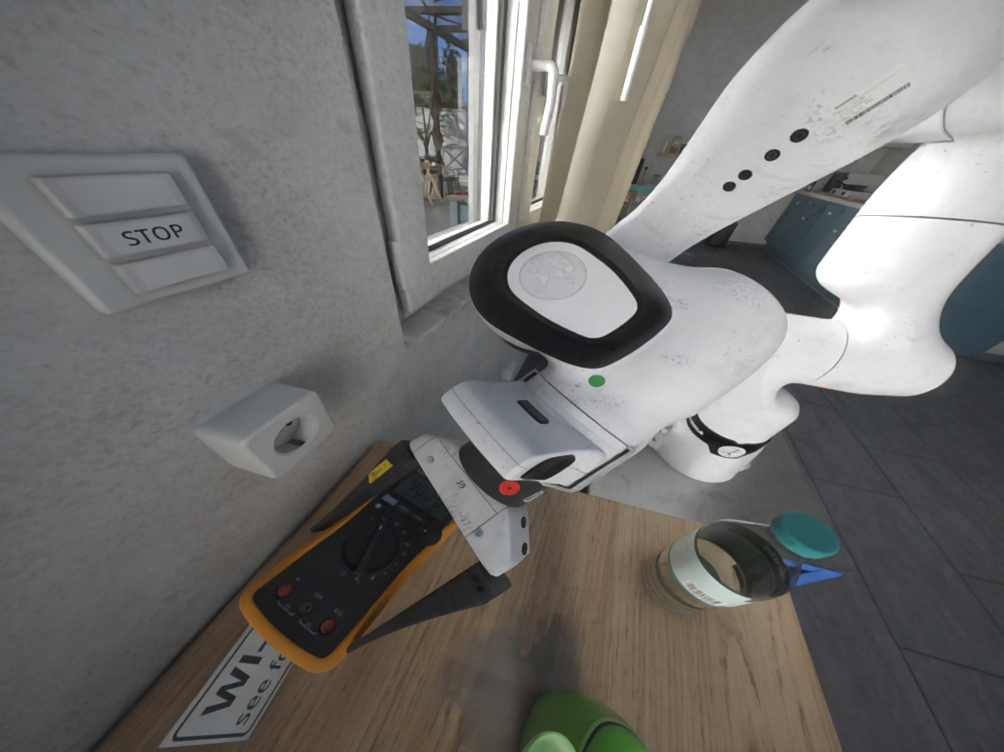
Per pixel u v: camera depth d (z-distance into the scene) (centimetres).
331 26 22.9
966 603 94.4
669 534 38.8
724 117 20.7
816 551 19.4
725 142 21.3
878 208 32.5
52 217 13.8
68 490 17.9
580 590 33.3
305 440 28.8
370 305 37.1
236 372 24.7
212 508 26.6
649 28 54.2
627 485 57.5
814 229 350.3
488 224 75.3
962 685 79.1
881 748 69.7
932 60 15.4
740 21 328.6
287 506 35.1
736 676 28.5
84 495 18.6
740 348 17.0
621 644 29.9
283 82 21.2
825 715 26.8
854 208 299.3
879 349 36.3
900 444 147.9
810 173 20.6
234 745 23.6
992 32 15.2
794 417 46.8
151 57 15.6
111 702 24.0
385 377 45.4
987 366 214.5
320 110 24.2
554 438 15.7
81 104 14.1
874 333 36.3
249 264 23.0
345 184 28.5
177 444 22.4
